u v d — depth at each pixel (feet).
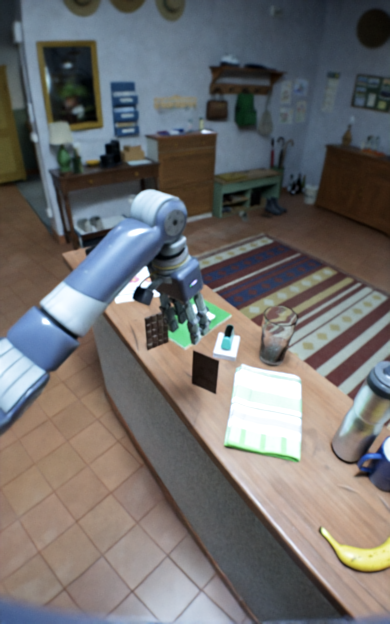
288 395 2.618
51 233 12.561
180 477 3.908
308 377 2.835
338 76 13.748
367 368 7.307
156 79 10.729
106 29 8.993
